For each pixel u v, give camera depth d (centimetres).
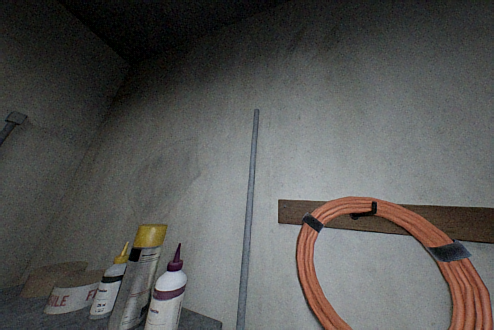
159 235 34.3
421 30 41.5
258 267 34.2
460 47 36.5
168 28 82.8
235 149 48.5
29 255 64.2
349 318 26.5
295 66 52.7
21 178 63.1
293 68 52.7
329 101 43.2
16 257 61.3
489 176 27.0
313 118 43.0
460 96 32.9
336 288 28.5
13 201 61.1
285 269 32.3
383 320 25.1
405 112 35.4
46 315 30.4
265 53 60.9
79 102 80.9
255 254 35.3
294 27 60.6
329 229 32.2
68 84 77.2
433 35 39.9
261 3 70.2
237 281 34.6
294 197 37.0
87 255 53.8
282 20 65.1
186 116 63.6
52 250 61.6
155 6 74.0
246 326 31.0
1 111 59.3
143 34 86.7
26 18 65.7
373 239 29.2
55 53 73.4
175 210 47.8
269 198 39.0
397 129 34.7
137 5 74.2
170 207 48.9
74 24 80.1
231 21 77.7
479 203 26.2
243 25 74.6
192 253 40.7
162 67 88.5
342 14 54.1
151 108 75.8
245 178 43.5
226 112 56.2
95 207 62.2
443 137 31.3
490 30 35.6
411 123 34.2
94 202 63.7
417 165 31.0
